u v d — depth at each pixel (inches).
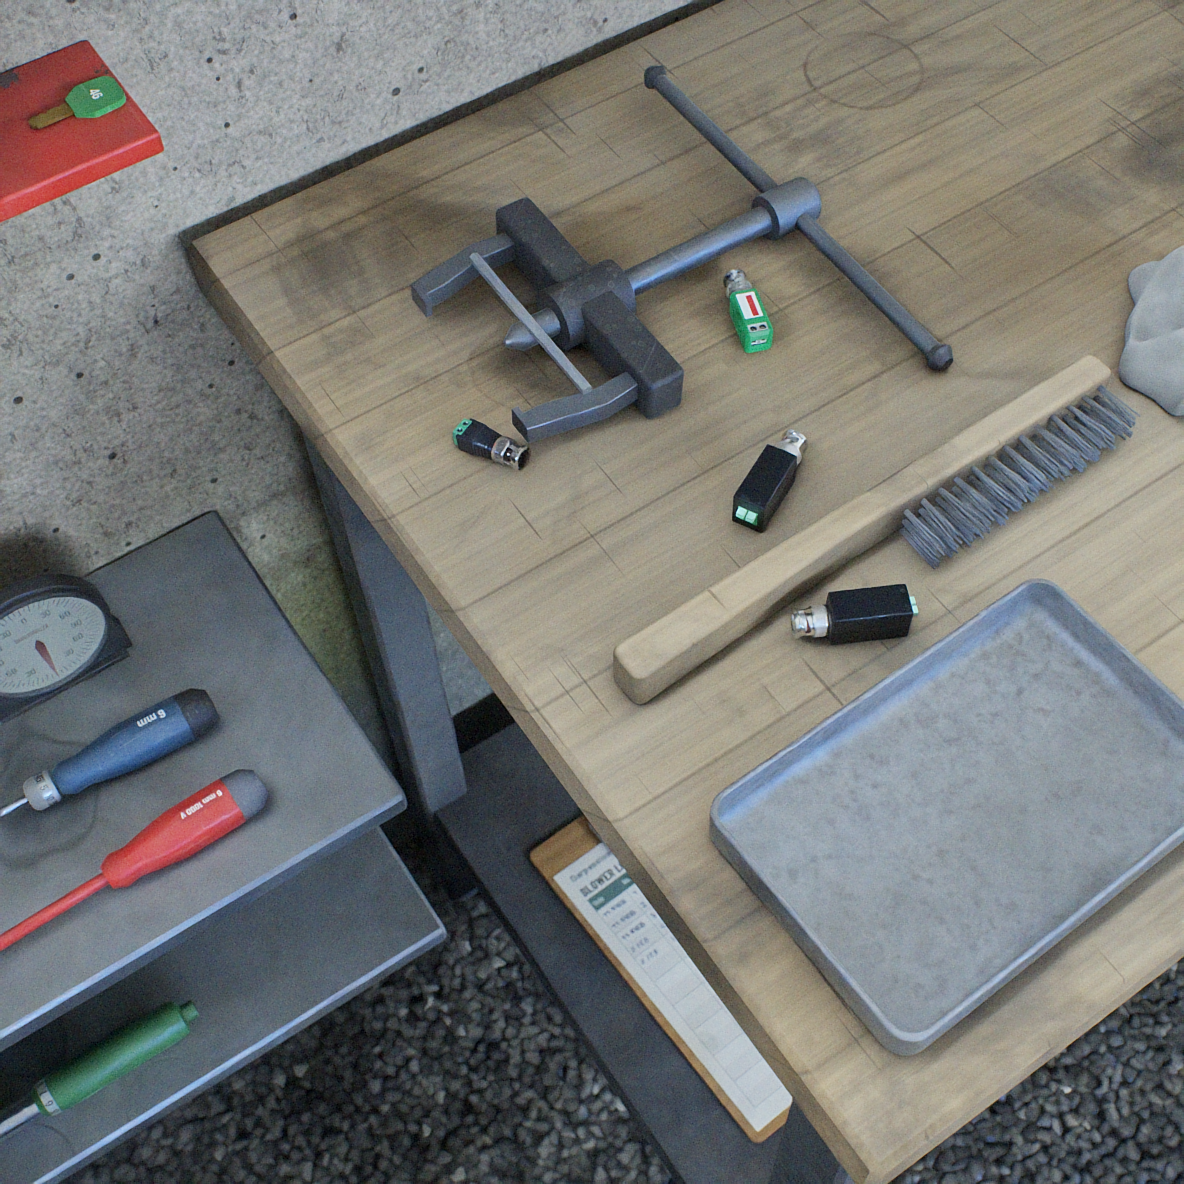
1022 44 37.43
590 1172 56.43
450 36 35.38
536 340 31.37
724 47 37.60
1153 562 28.92
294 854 36.31
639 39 37.85
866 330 32.33
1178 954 25.43
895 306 31.93
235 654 39.42
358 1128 57.49
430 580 29.34
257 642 39.60
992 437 29.30
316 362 32.19
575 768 26.93
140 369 37.07
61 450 37.42
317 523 45.23
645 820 26.24
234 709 38.52
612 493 30.11
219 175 34.38
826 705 27.39
